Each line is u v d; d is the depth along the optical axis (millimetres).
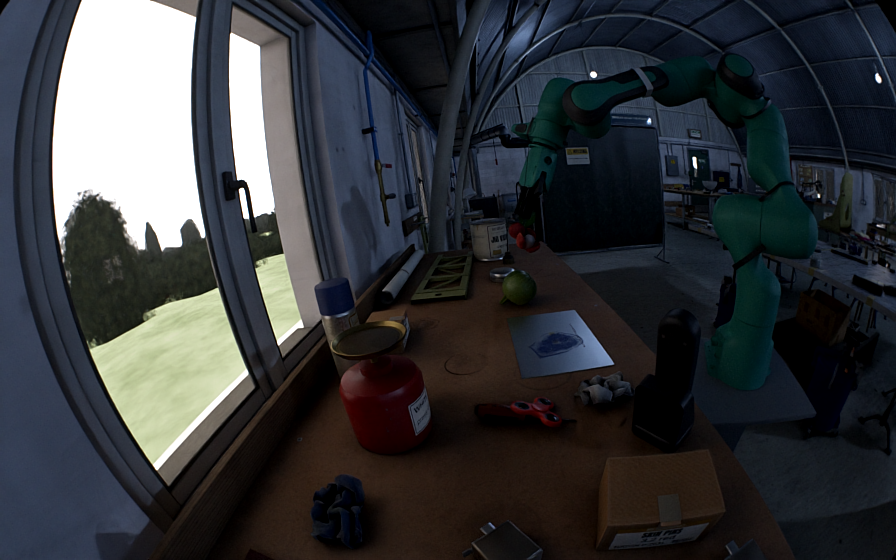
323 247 991
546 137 652
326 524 271
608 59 6865
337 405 524
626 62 6805
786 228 314
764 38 2568
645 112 7283
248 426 383
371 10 1080
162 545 161
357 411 381
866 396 530
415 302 982
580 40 6348
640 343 554
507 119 7920
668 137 7323
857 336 846
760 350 413
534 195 700
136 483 235
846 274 709
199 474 374
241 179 555
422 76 2200
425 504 314
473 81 3093
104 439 209
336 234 1014
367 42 1186
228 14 425
